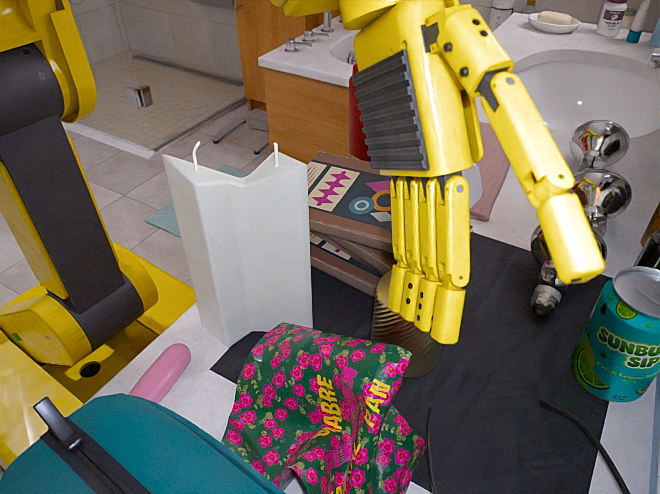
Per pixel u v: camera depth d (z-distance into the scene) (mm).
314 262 607
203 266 466
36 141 751
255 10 2464
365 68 289
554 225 182
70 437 298
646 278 440
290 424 457
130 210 2166
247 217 445
